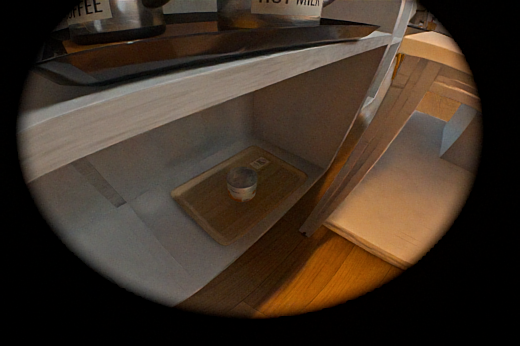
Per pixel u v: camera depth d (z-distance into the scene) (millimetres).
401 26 1089
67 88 96
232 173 658
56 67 64
